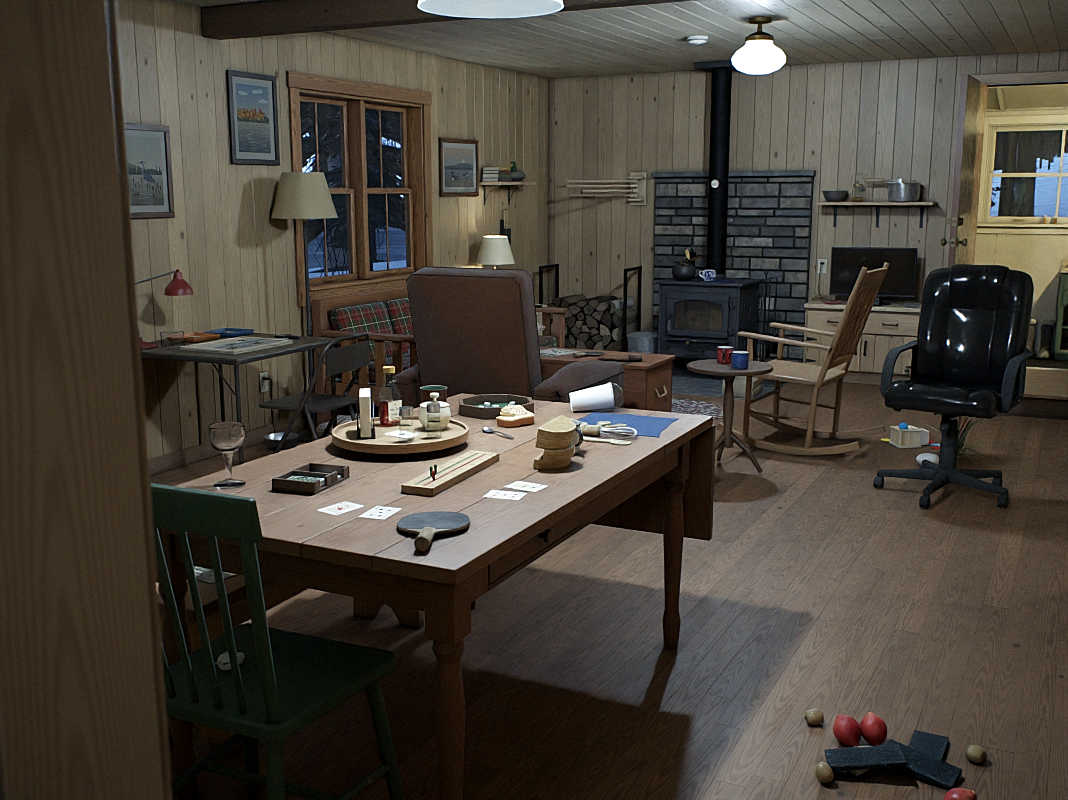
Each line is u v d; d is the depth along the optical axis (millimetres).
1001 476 5428
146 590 740
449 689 2227
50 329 653
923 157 8199
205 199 5910
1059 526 4810
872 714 2932
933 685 3271
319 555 2209
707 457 3498
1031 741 2937
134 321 718
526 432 3239
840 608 3875
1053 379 7650
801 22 6343
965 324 5417
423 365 5314
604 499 2872
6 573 640
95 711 709
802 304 8742
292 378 6693
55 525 668
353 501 2523
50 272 650
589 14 6032
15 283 629
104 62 672
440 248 8096
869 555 4436
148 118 5508
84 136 663
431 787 2719
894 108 8231
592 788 2712
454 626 2183
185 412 5909
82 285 671
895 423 6941
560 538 2644
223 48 5934
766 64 6121
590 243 9531
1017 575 4201
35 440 650
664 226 9143
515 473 2770
